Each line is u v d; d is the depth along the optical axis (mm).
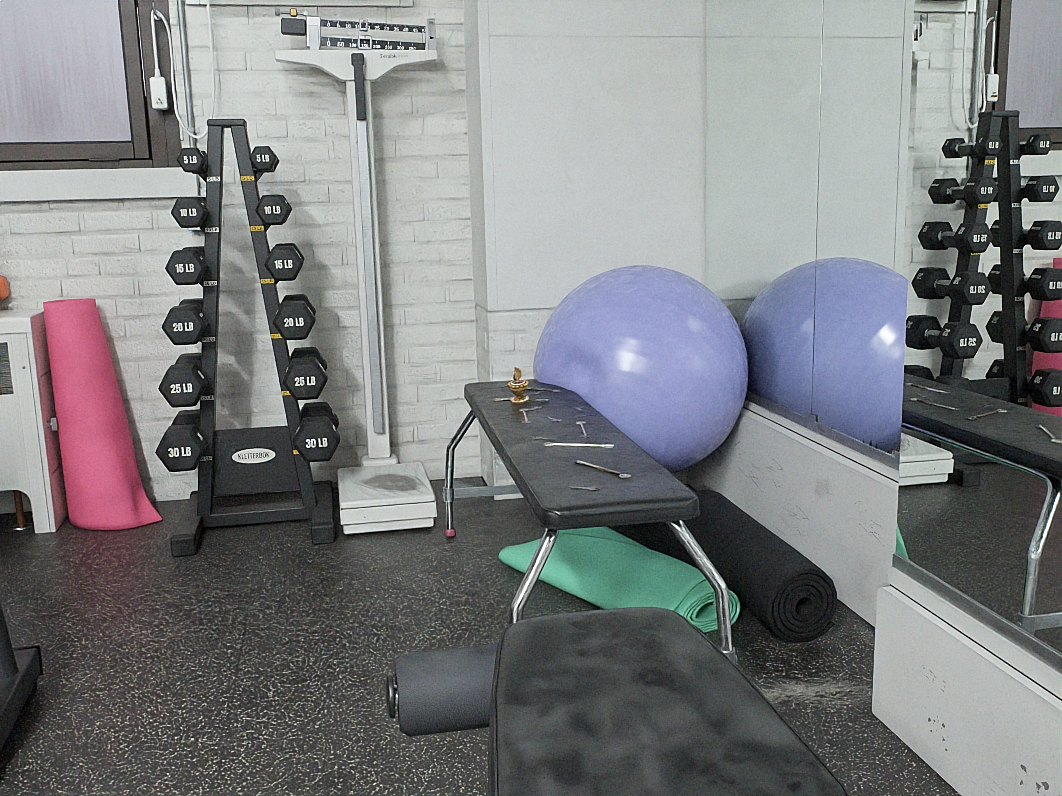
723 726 914
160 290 3246
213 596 2543
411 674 1234
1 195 3076
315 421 2938
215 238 2893
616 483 1850
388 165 3316
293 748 1826
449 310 3441
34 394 2993
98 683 2094
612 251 3206
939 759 1679
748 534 2391
